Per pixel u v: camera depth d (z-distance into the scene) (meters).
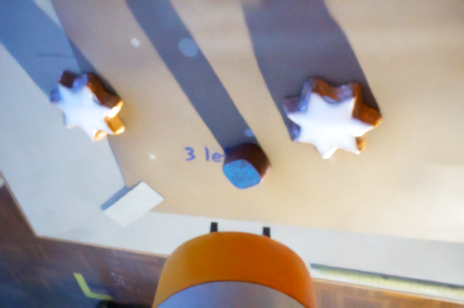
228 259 0.217
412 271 0.381
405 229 0.354
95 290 2.179
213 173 0.376
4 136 0.425
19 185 0.466
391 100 0.292
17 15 0.336
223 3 0.284
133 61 0.330
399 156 0.315
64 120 0.374
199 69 0.318
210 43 0.304
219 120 0.341
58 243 2.015
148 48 0.320
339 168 0.336
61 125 0.394
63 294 2.298
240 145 0.346
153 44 0.317
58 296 2.327
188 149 0.368
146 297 2.084
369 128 0.297
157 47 0.317
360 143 0.309
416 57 0.270
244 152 0.337
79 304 2.315
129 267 1.970
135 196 0.422
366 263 0.391
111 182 0.422
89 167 0.417
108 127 0.364
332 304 1.725
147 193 0.415
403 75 0.279
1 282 2.415
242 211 0.394
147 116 0.359
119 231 0.465
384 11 0.260
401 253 0.372
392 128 0.304
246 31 0.291
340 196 0.353
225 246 0.226
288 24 0.280
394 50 0.272
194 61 0.316
